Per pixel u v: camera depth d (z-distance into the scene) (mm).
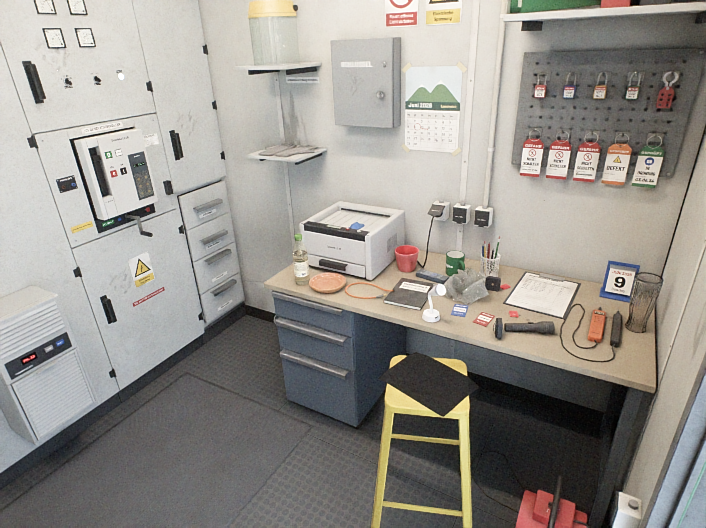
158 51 2224
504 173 1944
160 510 1882
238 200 2810
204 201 2658
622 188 1746
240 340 2952
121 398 2458
